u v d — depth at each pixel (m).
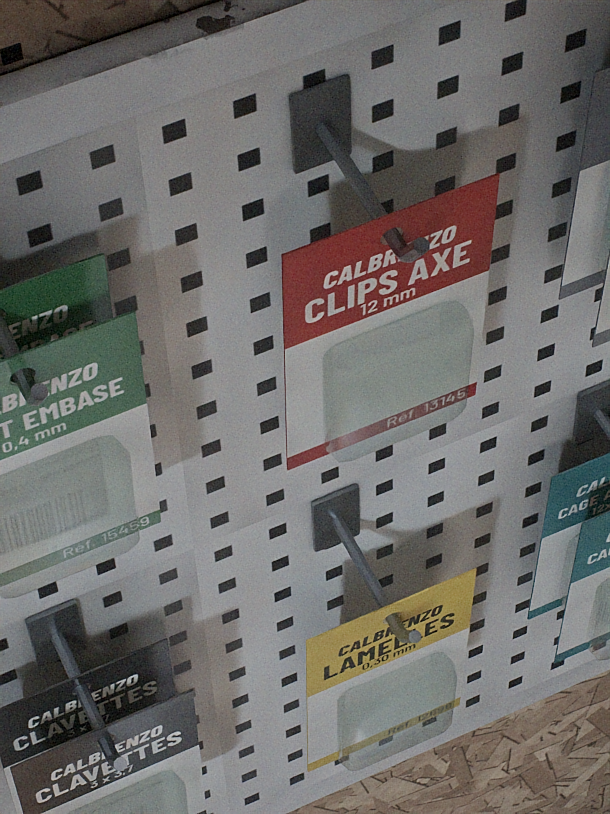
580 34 0.802
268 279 0.828
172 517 0.921
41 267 0.765
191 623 0.994
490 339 0.928
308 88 0.755
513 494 1.038
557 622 1.163
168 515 0.919
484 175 0.840
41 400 0.684
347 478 0.960
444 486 1.003
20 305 0.726
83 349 0.714
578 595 1.023
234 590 0.989
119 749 0.929
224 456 0.904
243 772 1.130
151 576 0.949
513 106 0.816
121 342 0.720
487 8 0.768
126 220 0.766
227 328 0.840
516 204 0.863
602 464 0.988
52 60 0.712
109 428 0.758
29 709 0.924
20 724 0.932
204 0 0.731
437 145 0.813
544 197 0.868
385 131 0.793
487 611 1.117
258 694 1.074
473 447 0.989
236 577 0.981
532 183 0.858
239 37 0.723
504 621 1.134
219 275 0.813
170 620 0.983
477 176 0.838
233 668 1.043
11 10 0.697
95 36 0.721
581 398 0.993
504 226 0.871
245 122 0.756
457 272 0.780
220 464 0.908
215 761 1.106
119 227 0.767
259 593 1.001
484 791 1.341
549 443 1.017
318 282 0.745
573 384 0.987
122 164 0.744
